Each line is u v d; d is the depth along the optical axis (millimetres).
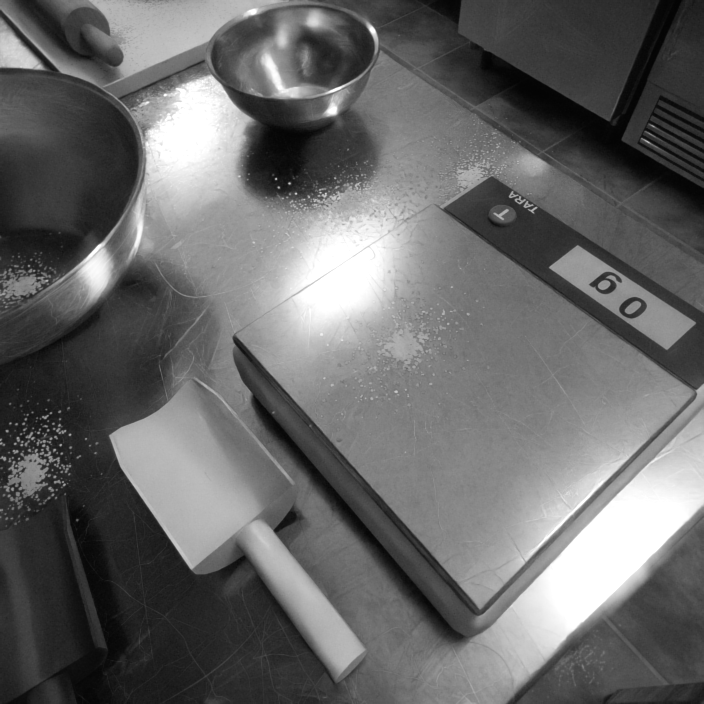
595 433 340
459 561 303
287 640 355
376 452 339
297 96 662
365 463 335
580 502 318
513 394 356
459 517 316
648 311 401
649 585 1195
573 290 414
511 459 333
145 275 524
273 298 503
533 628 353
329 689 340
